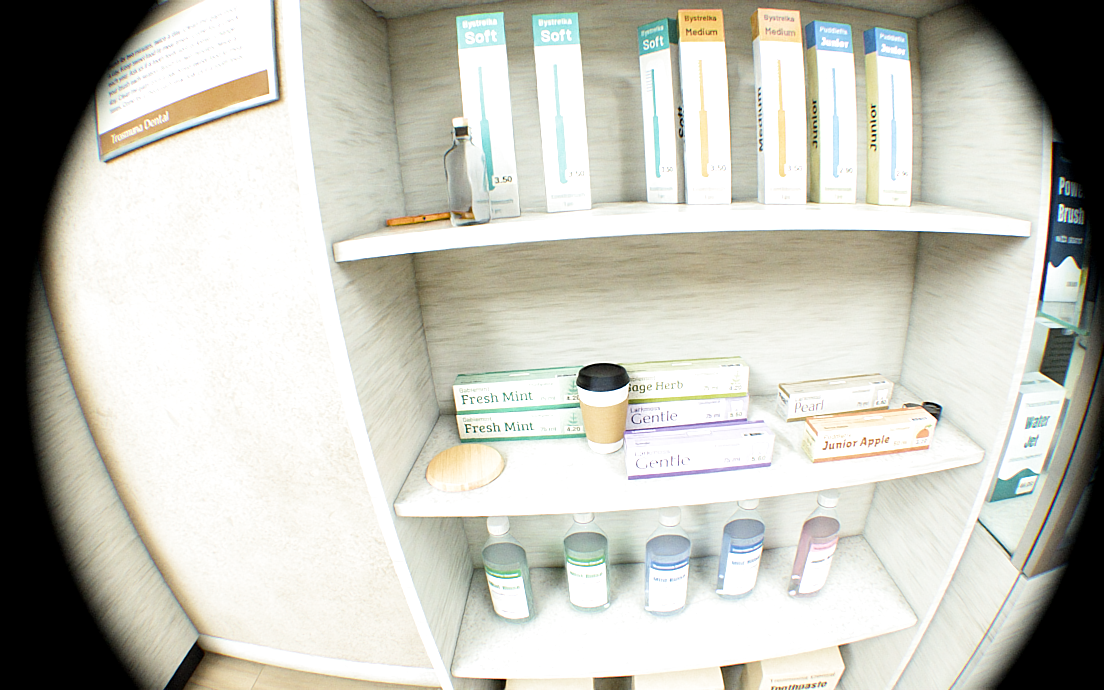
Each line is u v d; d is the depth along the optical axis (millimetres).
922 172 598
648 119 536
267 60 565
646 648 675
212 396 773
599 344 708
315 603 957
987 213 465
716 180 501
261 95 583
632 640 693
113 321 723
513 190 487
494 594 721
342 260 438
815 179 515
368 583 922
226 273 692
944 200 559
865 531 826
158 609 929
